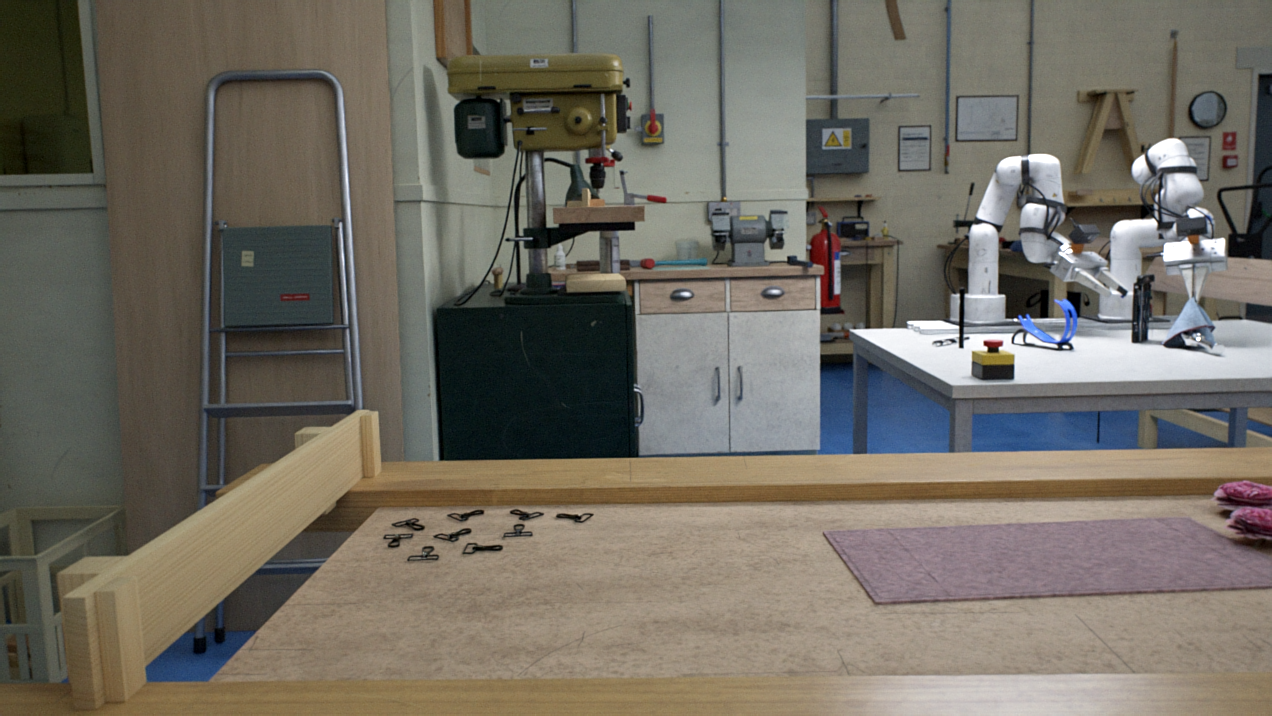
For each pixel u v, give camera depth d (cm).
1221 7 710.5
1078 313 679.2
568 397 292.3
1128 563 133.9
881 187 718.5
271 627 120.3
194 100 265.7
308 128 267.0
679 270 418.0
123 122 265.4
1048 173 278.8
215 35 264.9
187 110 265.8
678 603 124.8
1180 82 716.2
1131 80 714.8
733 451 430.9
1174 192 264.1
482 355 289.9
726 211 459.0
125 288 268.0
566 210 279.1
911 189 719.4
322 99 266.7
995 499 165.9
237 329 262.5
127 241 267.3
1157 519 152.2
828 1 701.1
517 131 290.5
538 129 285.1
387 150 268.0
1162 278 434.0
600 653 111.1
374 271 269.8
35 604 238.4
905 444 473.7
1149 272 446.4
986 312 286.1
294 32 265.5
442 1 306.1
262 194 267.6
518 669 107.6
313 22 265.5
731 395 427.8
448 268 321.4
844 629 115.9
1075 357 236.3
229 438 271.1
